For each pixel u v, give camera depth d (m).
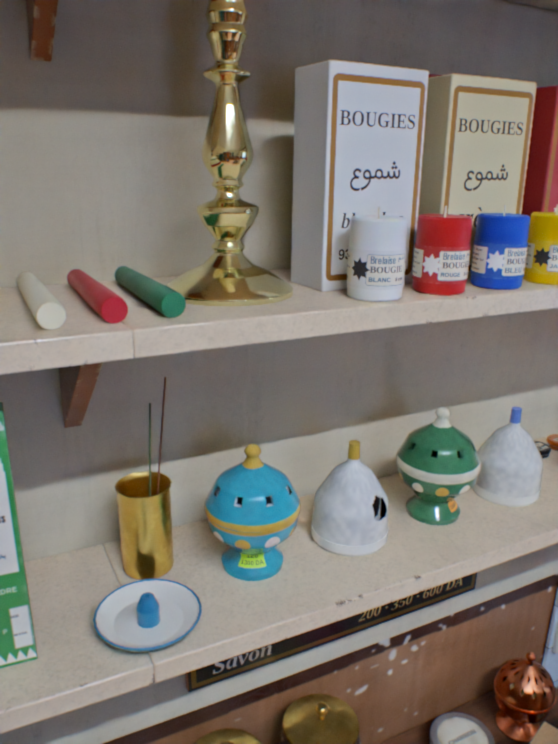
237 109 0.526
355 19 0.677
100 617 0.582
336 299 0.562
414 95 0.579
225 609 0.615
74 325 0.460
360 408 0.838
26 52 0.549
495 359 0.926
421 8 0.709
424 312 0.567
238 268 0.556
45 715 0.510
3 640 0.528
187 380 0.713
